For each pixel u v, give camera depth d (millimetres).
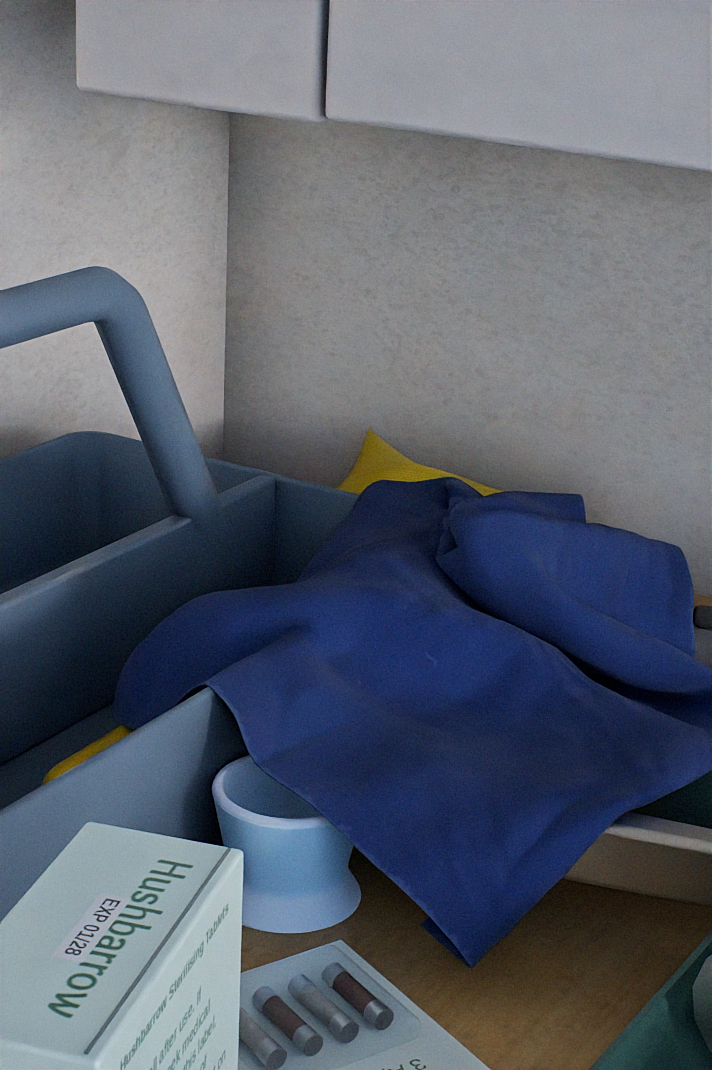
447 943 512
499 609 609
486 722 573
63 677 627
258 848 528
